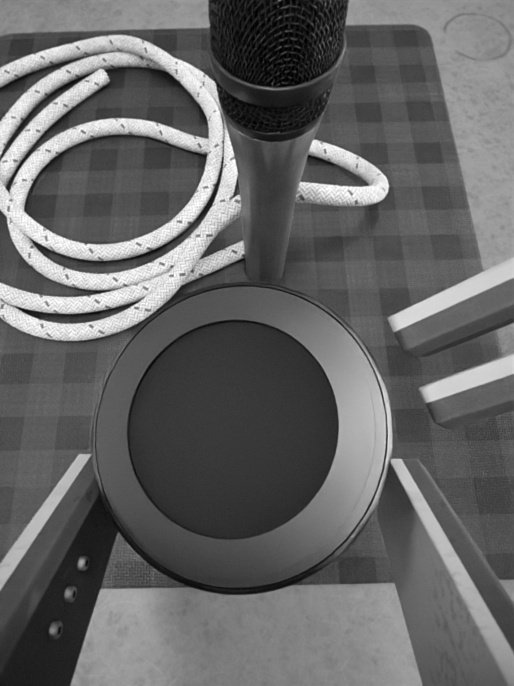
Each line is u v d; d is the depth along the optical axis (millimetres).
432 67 342
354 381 83
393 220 296
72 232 295
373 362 87
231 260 279
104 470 89
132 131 315
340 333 90
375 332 270
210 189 291
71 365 265
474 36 355
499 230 295
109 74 342
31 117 328
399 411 254
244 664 215
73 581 80
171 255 276
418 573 84
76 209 301
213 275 284
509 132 323
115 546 232
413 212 298
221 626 221
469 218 296
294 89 132
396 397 257
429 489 92
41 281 283
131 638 219
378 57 346
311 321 88
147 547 83
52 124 324
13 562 72
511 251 290
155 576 227
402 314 81
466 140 320
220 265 278
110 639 219
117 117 327
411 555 88
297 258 287
